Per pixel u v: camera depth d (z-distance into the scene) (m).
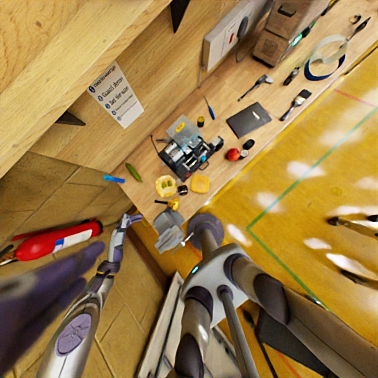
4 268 0.526
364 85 1.210
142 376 0.590
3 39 0.185
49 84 0.197
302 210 1.152
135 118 0.465
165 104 0.522
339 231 1.078
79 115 0.328
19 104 0.203
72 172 0.463
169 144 0.470
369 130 1.147
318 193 1.149
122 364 0.588
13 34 0.187
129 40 0.197
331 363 0.180
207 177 0.500
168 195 0.522
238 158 0.492
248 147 0.472
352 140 1.161
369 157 1.117
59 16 0.203
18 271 0.550
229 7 0.402
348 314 0.989
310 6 0.354
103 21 0.195
